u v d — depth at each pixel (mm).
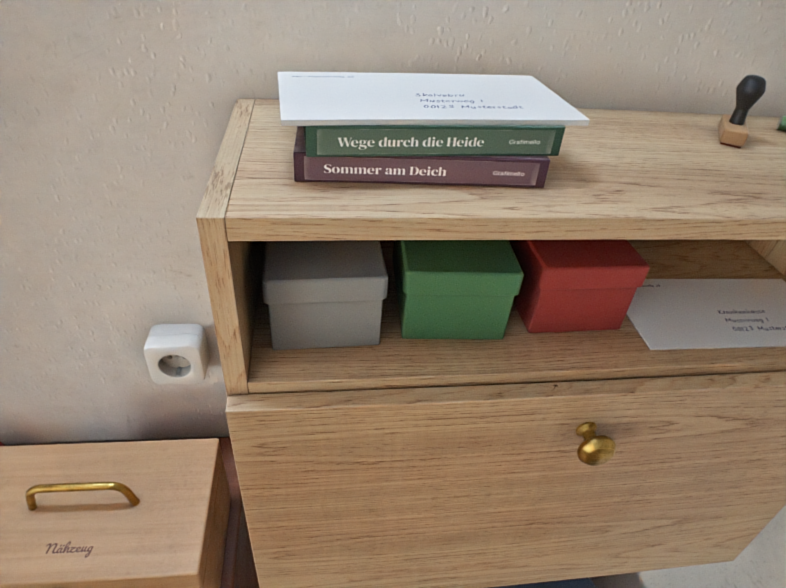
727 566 792
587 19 514
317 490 502
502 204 379
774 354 502
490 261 460
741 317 543
